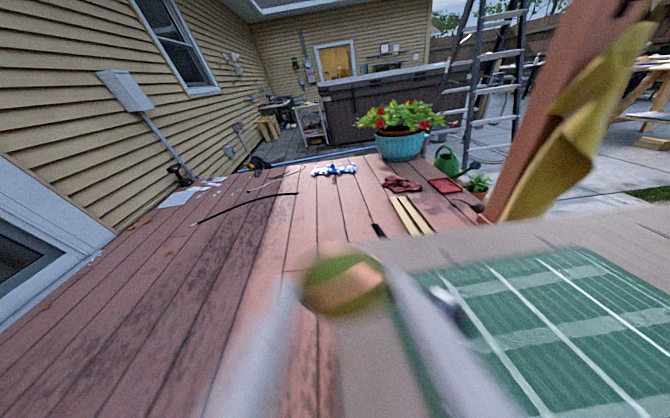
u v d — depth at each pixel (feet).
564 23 1.666
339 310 0.386
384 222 3.636
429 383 0.499
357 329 0.635
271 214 4.381
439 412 0.456
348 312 0.387
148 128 5.968
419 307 0.321
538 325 0.570
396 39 20.554
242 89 14.060
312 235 3.607
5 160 3.213
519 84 5.978
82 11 4.887
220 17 13.227
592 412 0.426
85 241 3.948
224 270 3.185
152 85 6.520
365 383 0.523
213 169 8.661
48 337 2.618
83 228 3.963
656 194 4.963
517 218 2.515
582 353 0.507
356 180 5.205
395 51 21.201
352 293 0.351
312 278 0.393
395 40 20.594
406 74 9.741
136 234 4.452
